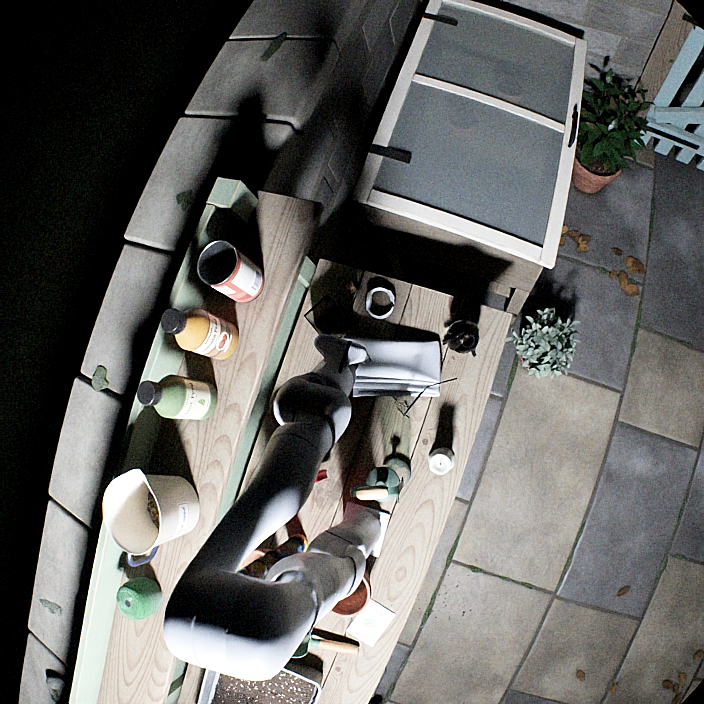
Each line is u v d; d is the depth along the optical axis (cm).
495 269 129.9
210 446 74.8
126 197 254.3
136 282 94.5
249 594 32.2
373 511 100.7
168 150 99.2
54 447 237.7
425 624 170.9
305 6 98.9
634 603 149.4
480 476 177.1
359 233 165.4
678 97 177.7
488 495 174.7
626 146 135.3
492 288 166.6
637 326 169.8
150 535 69.4
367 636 96.0
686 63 117.5
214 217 74.9
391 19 126.2
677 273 167.8
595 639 150.9
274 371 117.8
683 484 153.1
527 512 169.5
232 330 74.3
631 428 164.1
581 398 171.7
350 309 111.3
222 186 74.0
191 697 103.4
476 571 170.0
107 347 93.7
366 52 119.0
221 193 73.7
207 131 97.0
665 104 141.6
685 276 166.5
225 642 29.4
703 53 178.4
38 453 240.9
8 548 238.3
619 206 179.2
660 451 158.7
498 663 159.6
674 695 134.7
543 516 167.6
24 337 260.2
